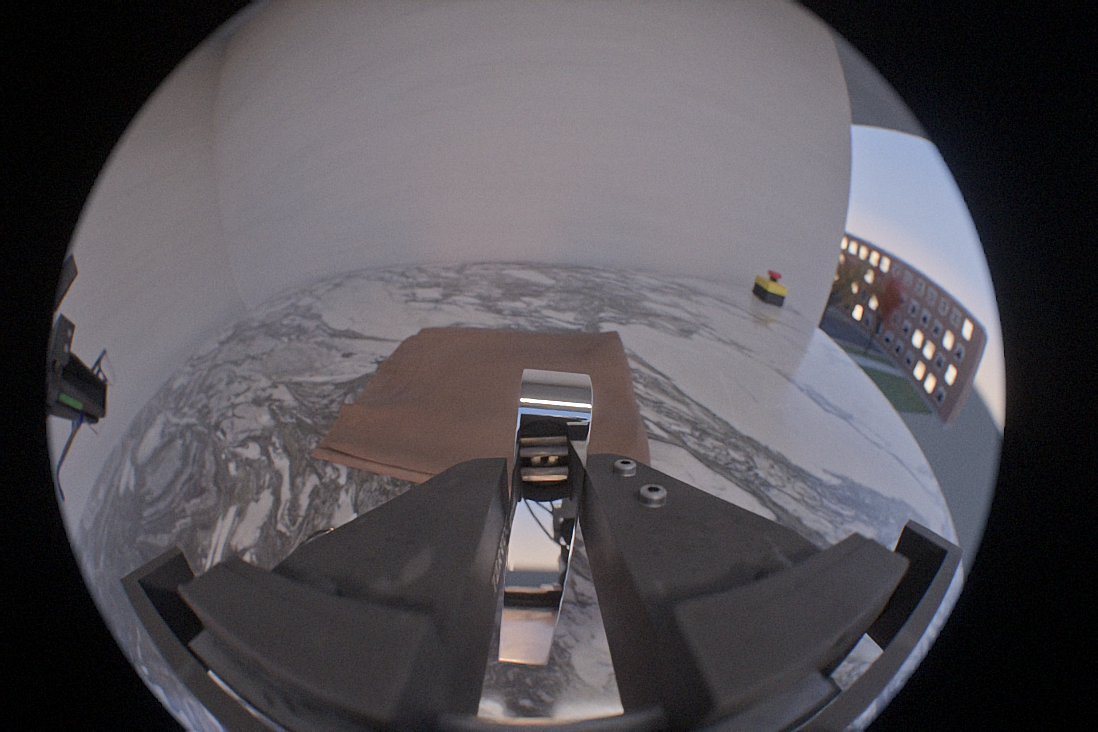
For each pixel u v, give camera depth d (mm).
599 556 58
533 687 96
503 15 281
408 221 712
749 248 620
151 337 431
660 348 344
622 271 619
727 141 442
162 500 133
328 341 384
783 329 422
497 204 670
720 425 237
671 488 62
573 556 158
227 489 171
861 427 211
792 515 154
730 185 522
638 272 621
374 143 550
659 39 279
